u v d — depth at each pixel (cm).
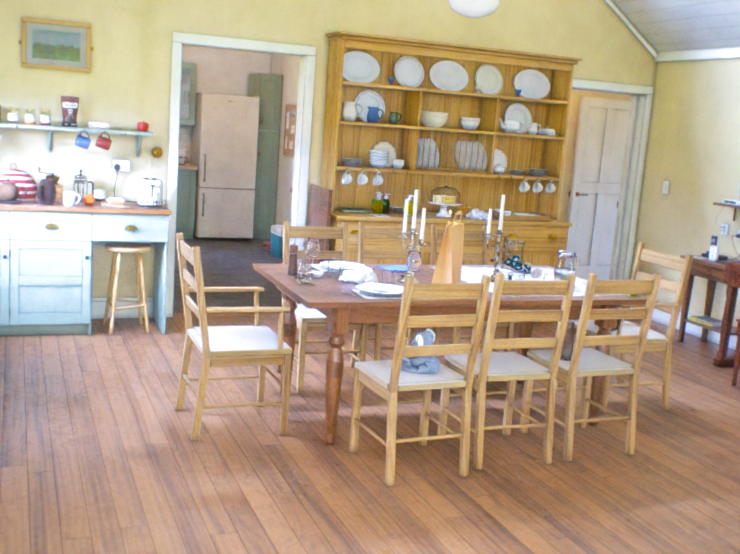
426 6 716.2
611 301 477.5
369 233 573.5
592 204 966.3
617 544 357.4
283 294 505.6
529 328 567.2
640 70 803.6
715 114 740.1
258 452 426.6
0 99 613.9
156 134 657.2
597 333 494.6
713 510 397.6
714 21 702.7
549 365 456.7
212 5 654.4
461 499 389.9
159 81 650.8
